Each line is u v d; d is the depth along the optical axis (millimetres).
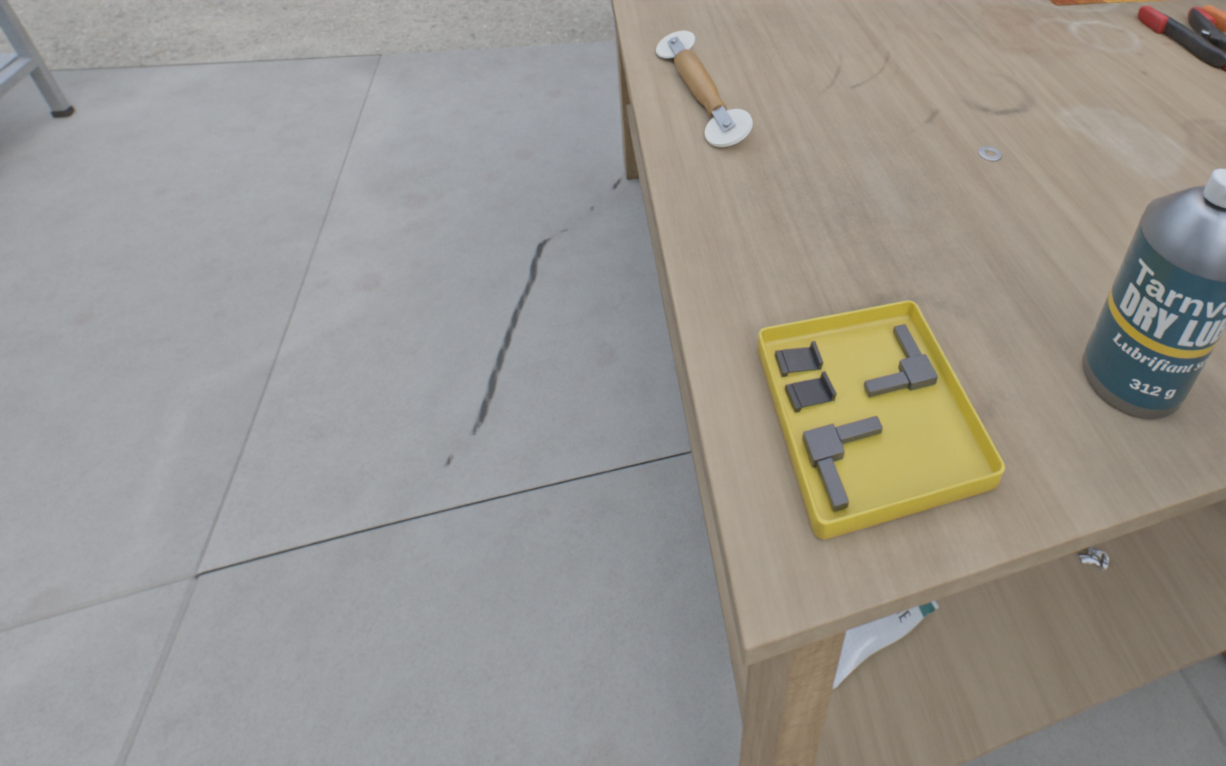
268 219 1683
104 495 1165
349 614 1059
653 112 687
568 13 2705
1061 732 1031
